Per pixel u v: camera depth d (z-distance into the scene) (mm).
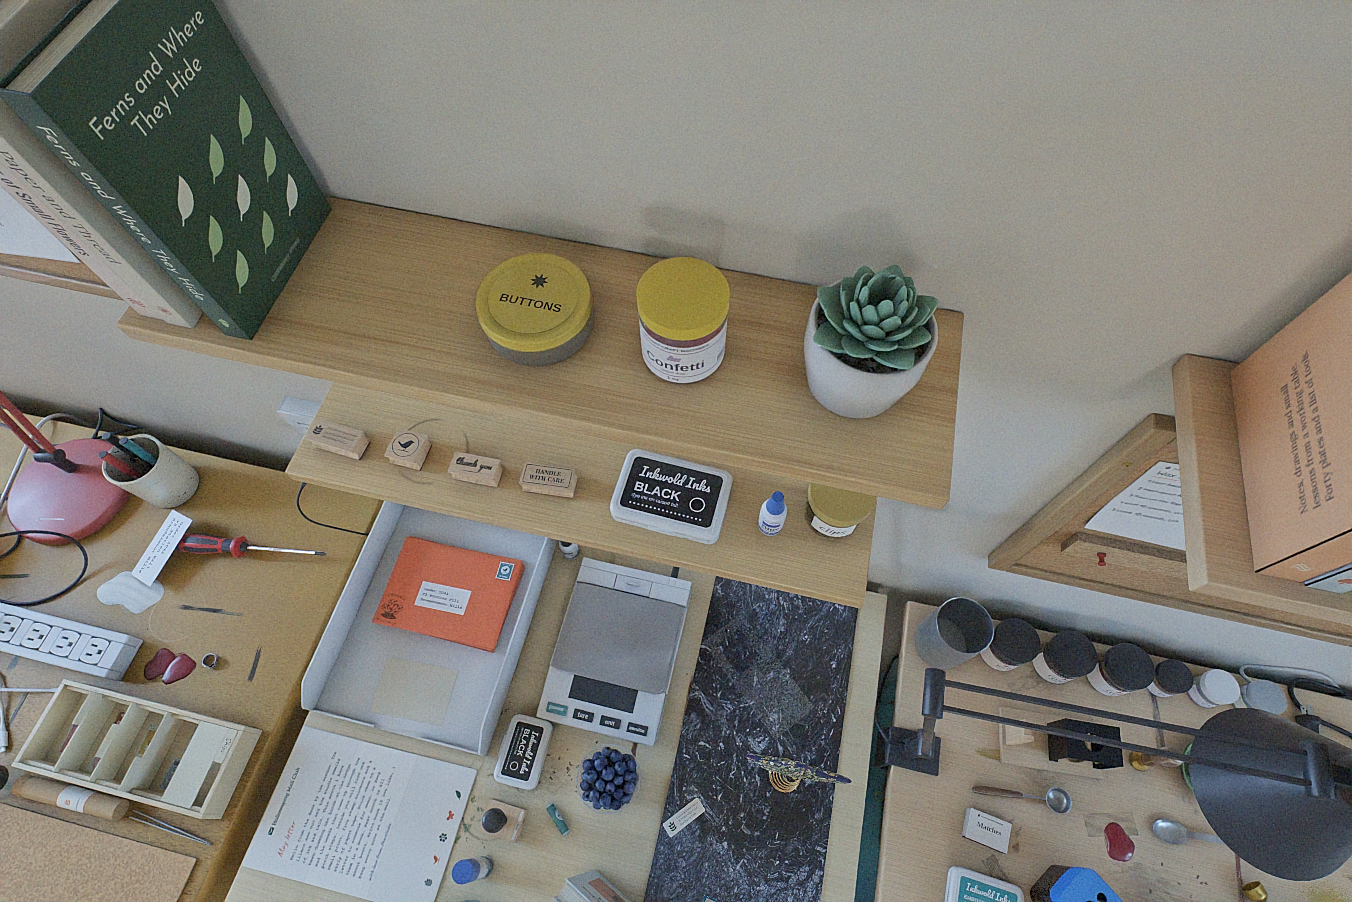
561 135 497
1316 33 341
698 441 505
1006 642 1000
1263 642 980
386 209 602
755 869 934
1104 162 422
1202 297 492
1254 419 494
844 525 696
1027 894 925
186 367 1006
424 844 946
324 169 583
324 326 548
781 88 428
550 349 515
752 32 403
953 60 391
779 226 524
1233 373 527
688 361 497
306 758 992
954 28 376
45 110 368
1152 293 499
